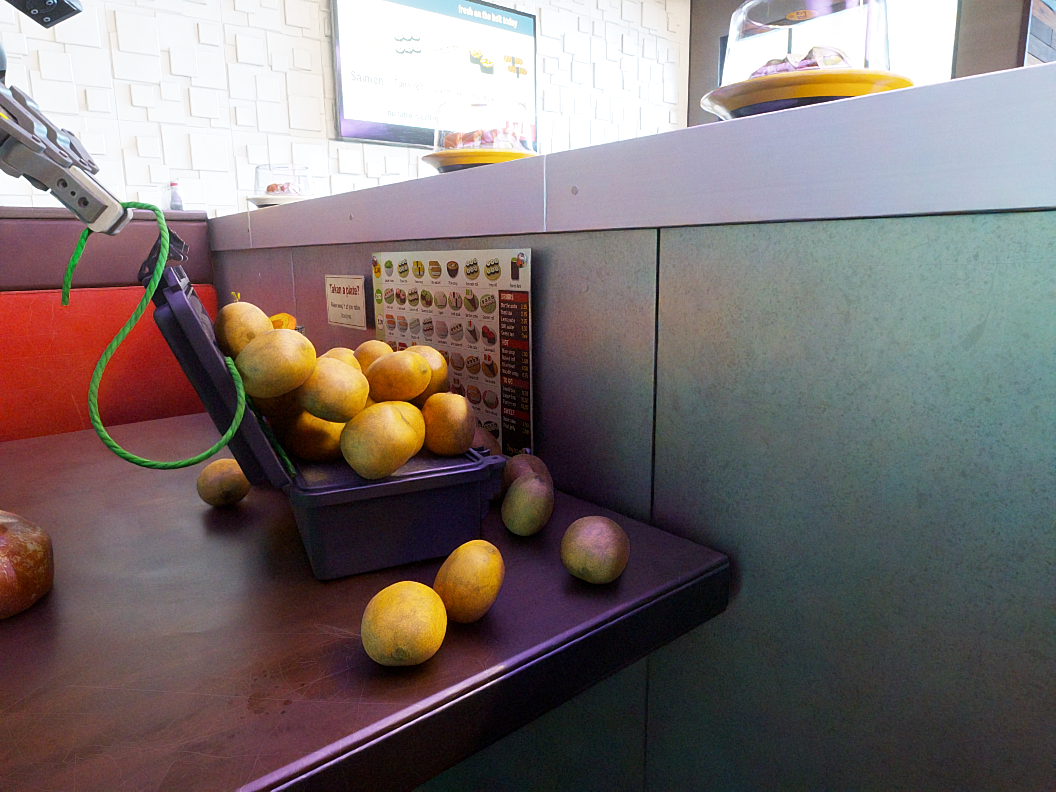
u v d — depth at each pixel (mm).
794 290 454
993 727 393
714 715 560
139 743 315
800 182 428
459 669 370
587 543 452
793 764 505
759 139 445
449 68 3922
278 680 362
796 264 450
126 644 397
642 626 445
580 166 576
